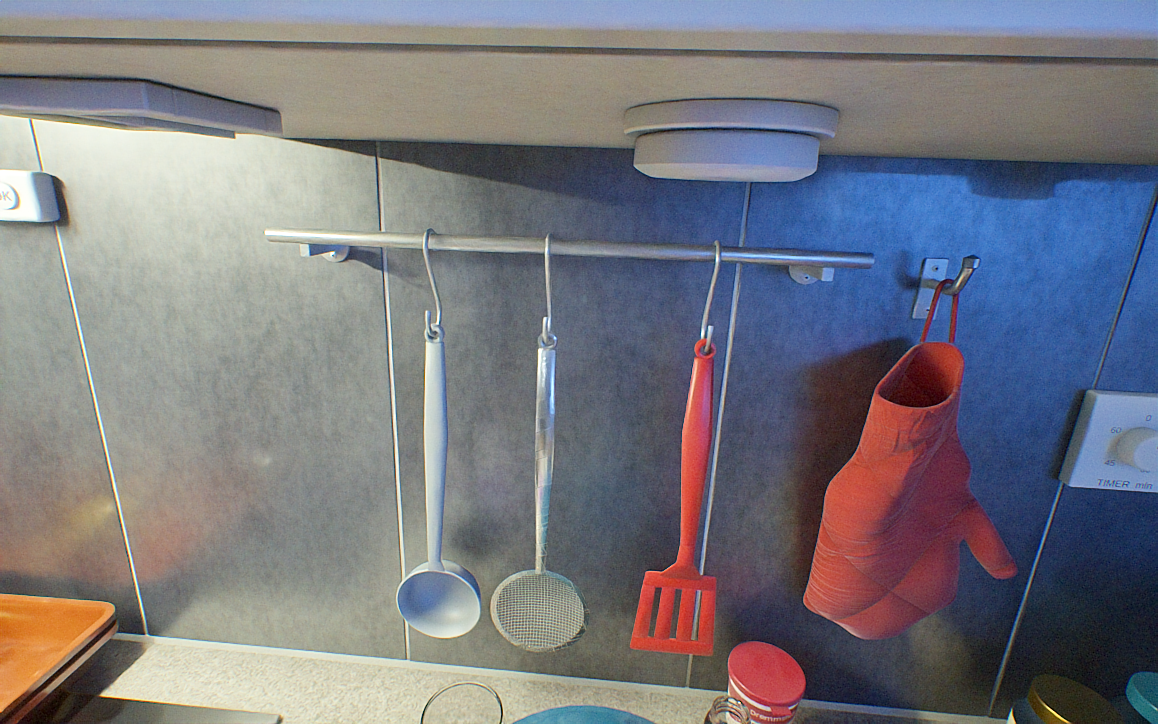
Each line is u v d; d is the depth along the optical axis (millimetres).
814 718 558
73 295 512
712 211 445
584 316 478
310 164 460
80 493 575
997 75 141
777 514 516
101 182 479
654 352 482
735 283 461
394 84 187
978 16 111
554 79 168
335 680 581
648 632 565
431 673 593
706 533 529
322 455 538
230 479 555
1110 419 452
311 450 538
